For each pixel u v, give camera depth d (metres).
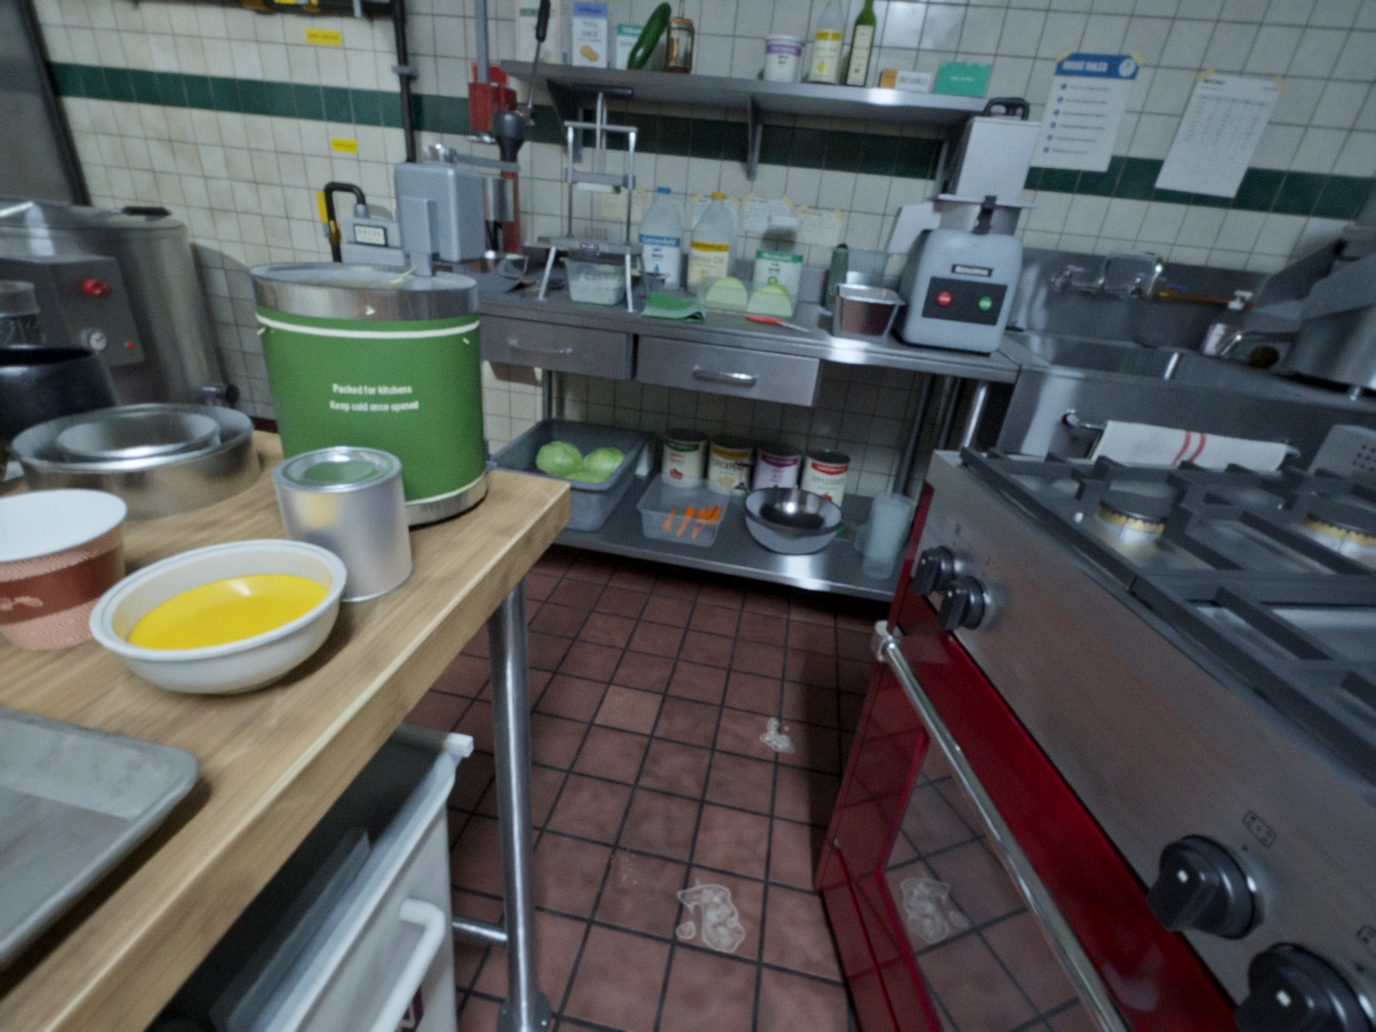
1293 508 0.686
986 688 0.693
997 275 1.419
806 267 2.109
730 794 1.404
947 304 1.456
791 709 1.665
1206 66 1.735
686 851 1.270
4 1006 0.207
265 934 0.717
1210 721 0.433
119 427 0.548
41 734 0.276
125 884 0.244
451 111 2.124
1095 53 1.765
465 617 0.447
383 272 0.548
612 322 1.565
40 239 1.777
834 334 1.537
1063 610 0.581
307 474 0.401
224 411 0.587
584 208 2.178
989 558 0.697
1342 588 0.531
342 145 2.233
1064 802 0.570
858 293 1.740
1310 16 1.657
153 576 0.344
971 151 1.363
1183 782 0.454
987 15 1.773
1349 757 0.366
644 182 2.110
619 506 2.111
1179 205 1.876
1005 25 1.775
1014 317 2.051
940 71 1.600
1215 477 0.783
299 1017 0.370
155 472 0.478
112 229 1.889
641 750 1.493
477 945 1.077
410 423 0.469
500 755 0.716
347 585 0.410
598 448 2.163
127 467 0.465
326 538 0.393
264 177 2.332
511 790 0.737
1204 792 0.438
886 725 0.933
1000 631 0.672
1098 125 1.830
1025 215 1.956
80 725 0.309
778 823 1.349
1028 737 0.624
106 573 0.358
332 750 0.323
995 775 0.671
